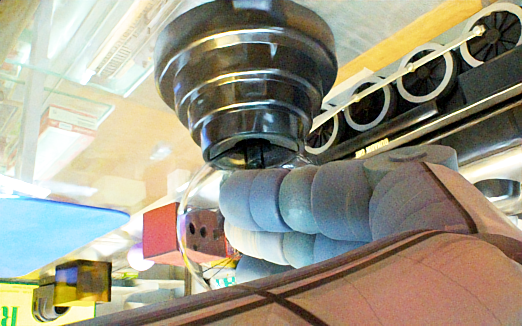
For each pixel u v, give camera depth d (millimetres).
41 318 749
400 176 60
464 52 224
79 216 462
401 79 250
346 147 258
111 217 475
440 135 223
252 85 202
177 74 219
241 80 202
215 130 207
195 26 200
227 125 203
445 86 229
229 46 202
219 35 196
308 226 78
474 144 210
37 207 425
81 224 489
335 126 281
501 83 204
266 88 202
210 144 208
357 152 255
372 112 262
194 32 199
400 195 54
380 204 58
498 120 204
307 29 205
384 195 59
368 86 268
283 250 97
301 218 77
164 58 211
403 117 233
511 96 201
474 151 211
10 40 164
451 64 229
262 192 82
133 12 509
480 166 211
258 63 199
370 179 68
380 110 258
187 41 200
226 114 205
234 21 195
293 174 80
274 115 205
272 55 202
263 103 201
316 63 222
